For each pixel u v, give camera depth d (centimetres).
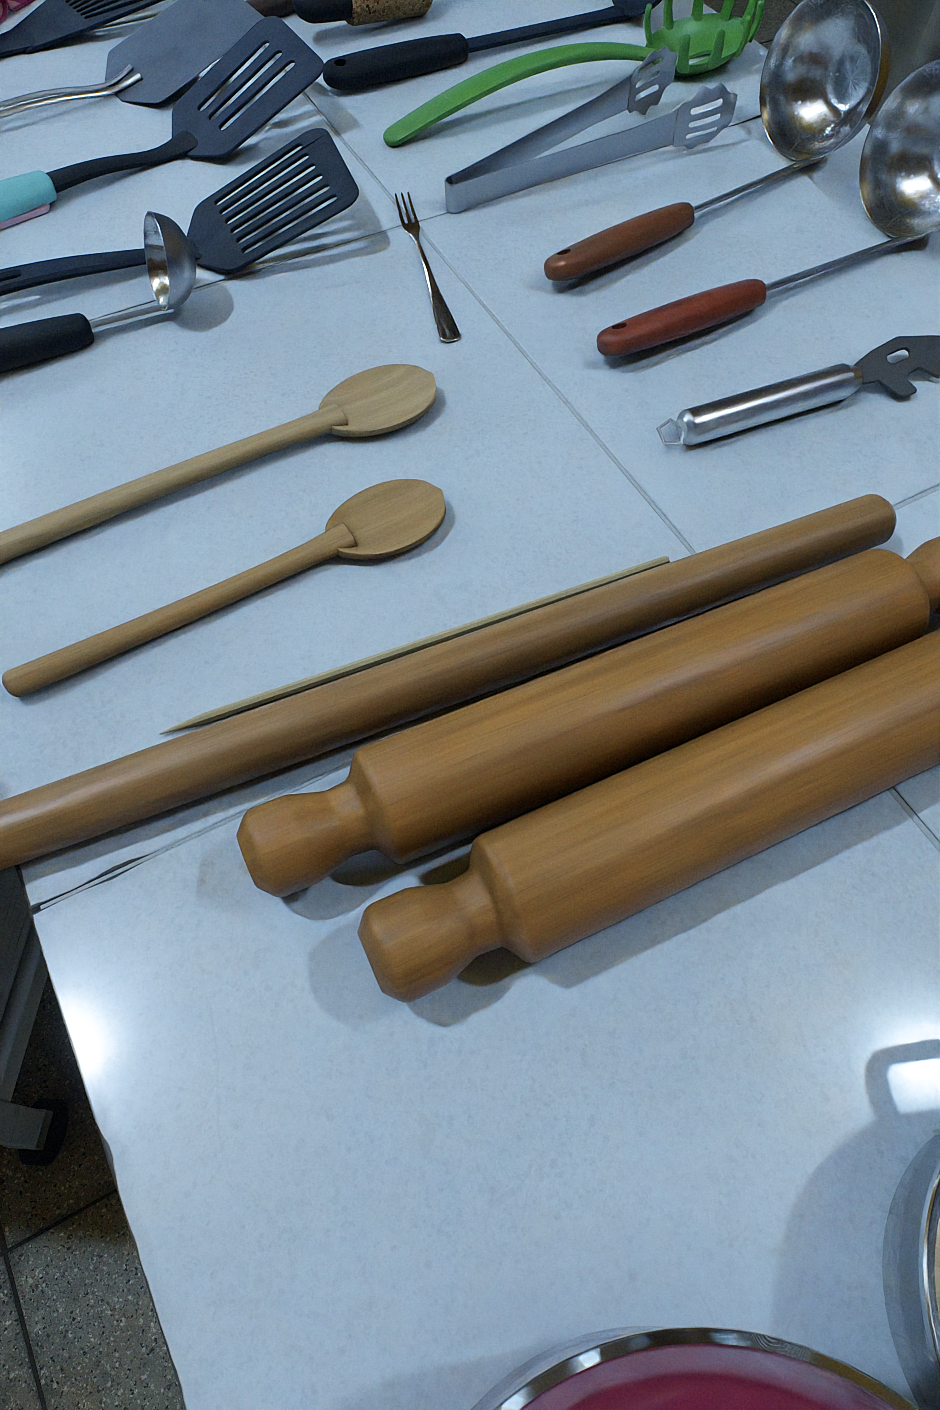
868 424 48.3
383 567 42.8
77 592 41.7
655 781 32.2
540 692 34.2
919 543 44.3
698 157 60.8
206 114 59.5
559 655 38.4
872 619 36.5
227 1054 31.9
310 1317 28.1
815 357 50.9
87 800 33.8
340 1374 27.4
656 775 32.5
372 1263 28.8
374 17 66.8
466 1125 30.9
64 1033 110.6
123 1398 93.0
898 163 57.3
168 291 51.5
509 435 47.3
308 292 52.8
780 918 34.8
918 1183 28.3
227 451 44.5
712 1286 28.7
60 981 33.0
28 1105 106.5
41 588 41.8
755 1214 29.8
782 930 34.5
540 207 57.5
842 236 56.7
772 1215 29.8
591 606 38.6
